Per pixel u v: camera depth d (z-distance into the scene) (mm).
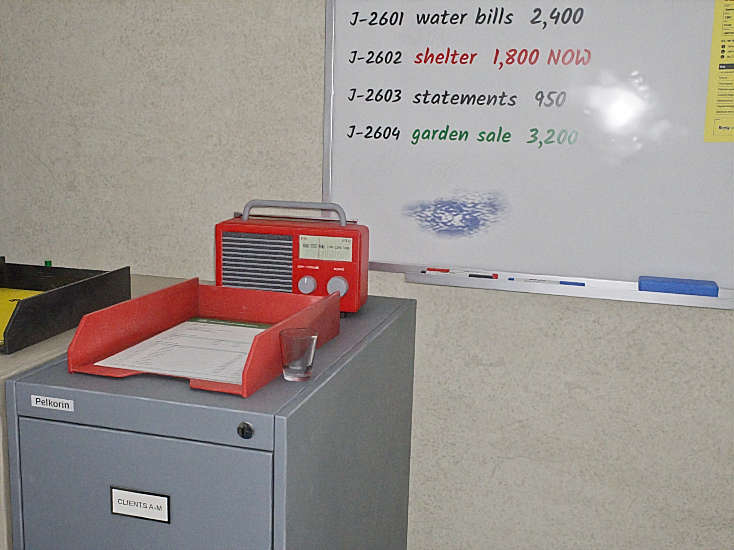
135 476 1031
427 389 1620
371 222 1581
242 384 1014
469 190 1518
